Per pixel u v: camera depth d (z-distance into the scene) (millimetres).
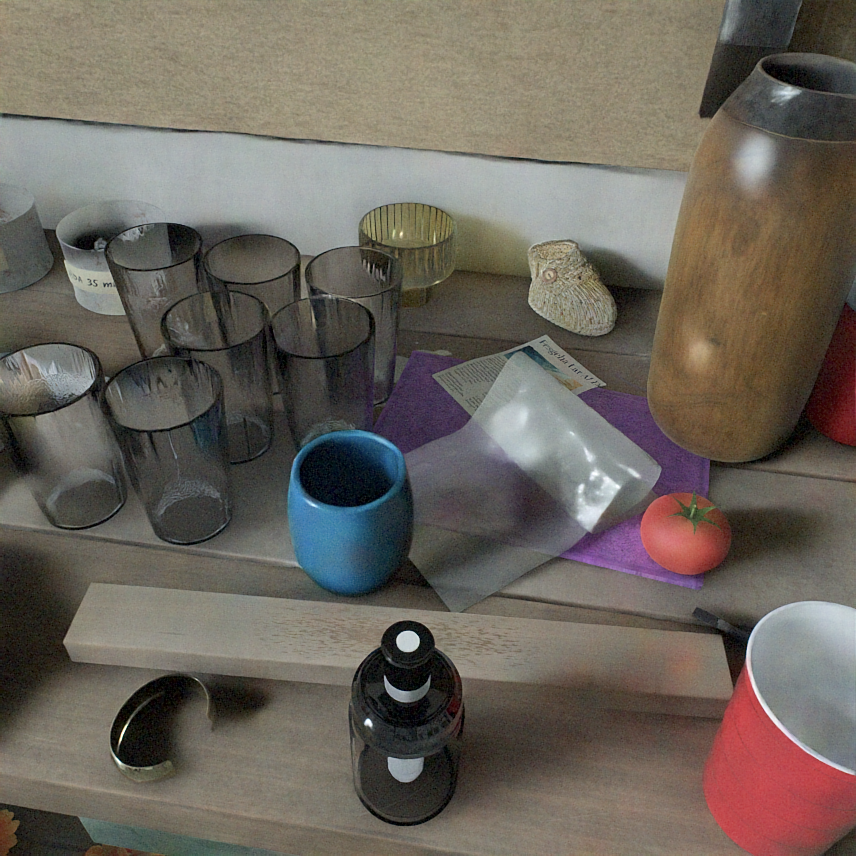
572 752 466
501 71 684
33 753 459
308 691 491
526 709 486
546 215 804
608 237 809
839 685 426
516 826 435
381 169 798
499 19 657
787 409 597
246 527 587
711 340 570
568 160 726
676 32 644
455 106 709
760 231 511
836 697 431
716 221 528
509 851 426
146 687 477
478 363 726
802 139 482
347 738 470
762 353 560
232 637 493
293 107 732
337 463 545
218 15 689
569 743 470
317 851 454
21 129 830
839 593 554
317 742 468
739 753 395
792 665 431
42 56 737
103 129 816
